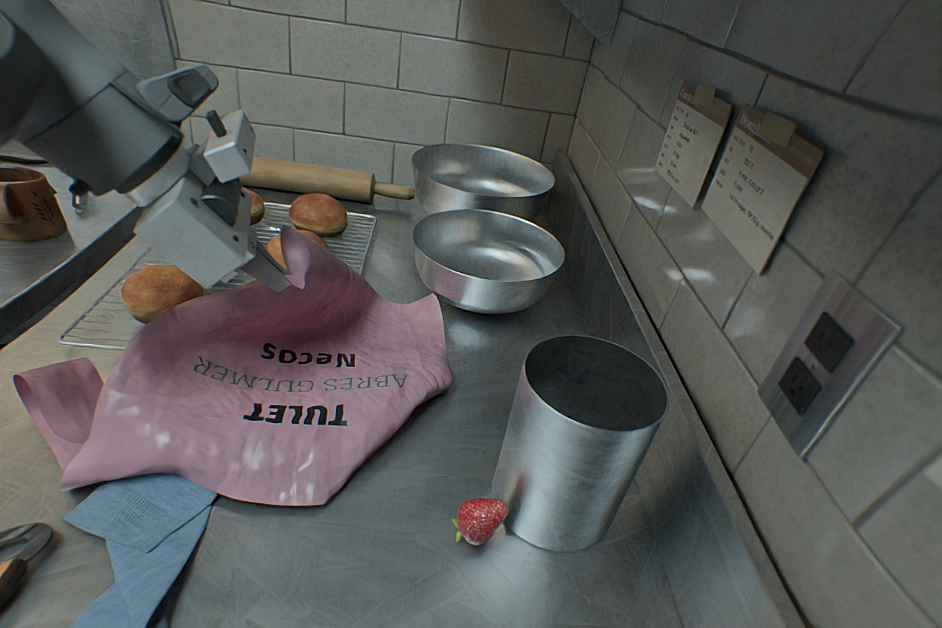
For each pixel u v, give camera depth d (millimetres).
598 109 935
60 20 362
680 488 474
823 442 351
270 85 1034
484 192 1098
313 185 997
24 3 345
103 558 423
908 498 293
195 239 406
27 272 770
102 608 392
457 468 546
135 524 437
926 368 291
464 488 528
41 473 476
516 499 475
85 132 363
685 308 557
